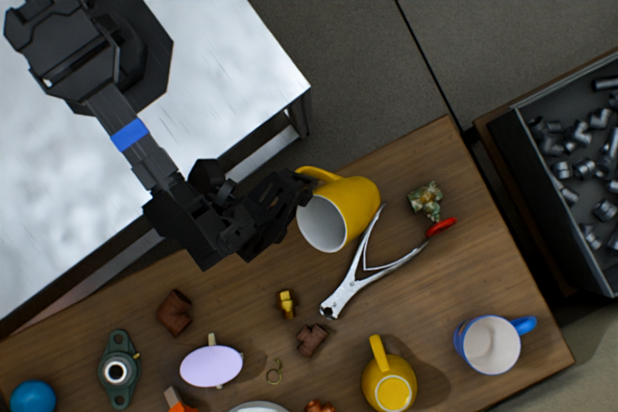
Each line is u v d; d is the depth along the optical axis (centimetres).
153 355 153.1
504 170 205.1
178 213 111.8
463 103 235.2
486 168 235.1
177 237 113.7
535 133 198.0
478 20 235.3
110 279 222.4
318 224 132.6
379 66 235.3
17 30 110.6
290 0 235.5
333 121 235.3
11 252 155.1
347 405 152.9
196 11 155.2
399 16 235.4
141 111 155.1
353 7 235.5
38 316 221.4
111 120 112.3
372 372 146.0
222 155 156.4
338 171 153.2
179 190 112.9
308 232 130.9
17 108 155.2
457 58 235.3
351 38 235.4
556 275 204.8
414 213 153.1
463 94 235.2
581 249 178.6
